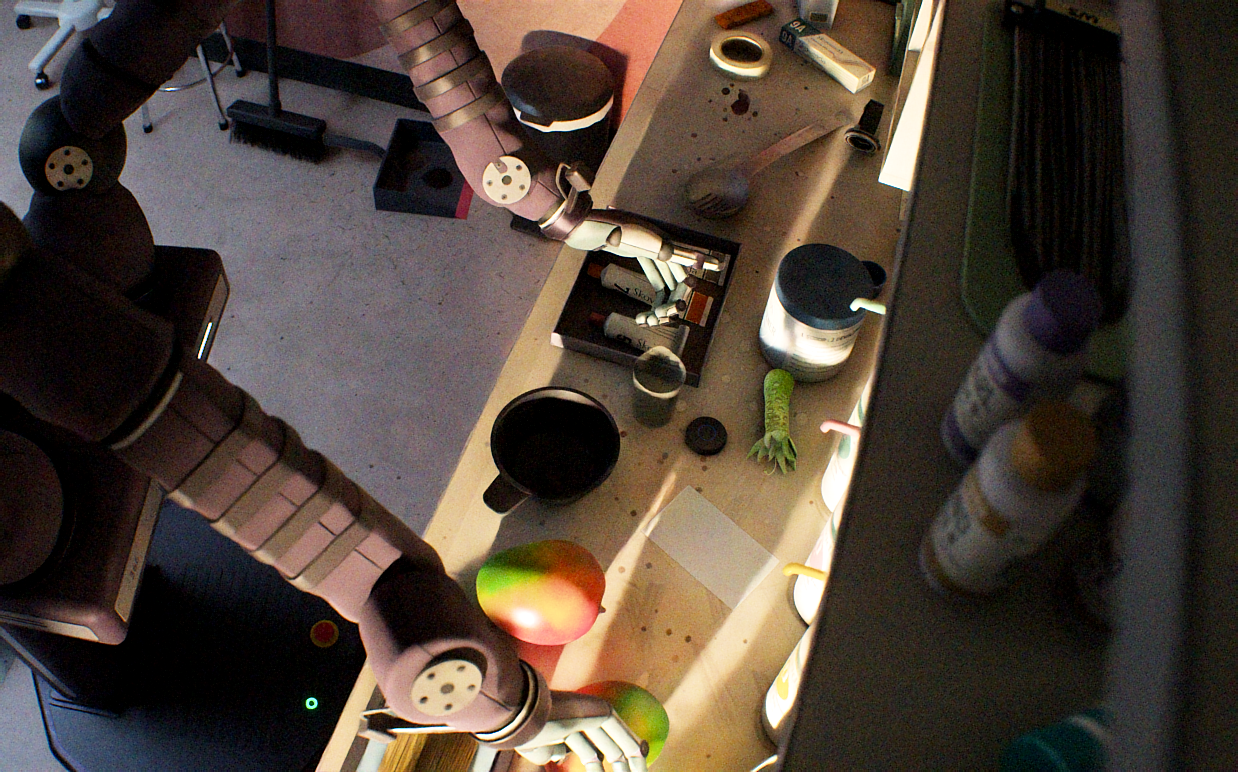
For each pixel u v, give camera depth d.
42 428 0.992
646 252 1.120
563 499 1.033
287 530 0.625
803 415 1.178
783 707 0.906
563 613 0.956
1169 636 0.100
